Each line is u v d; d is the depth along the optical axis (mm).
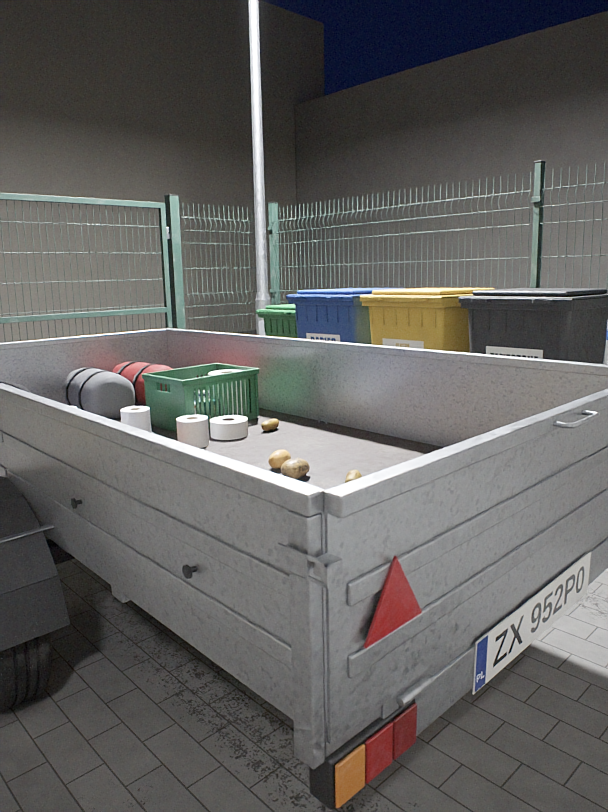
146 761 1427
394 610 863
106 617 2065
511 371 1932
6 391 1531
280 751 1454
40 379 2955
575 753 1414
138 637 1945
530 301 2871
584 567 1422
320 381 2572
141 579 1171
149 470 1076
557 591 1325
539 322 2892
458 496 968
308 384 2629
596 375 1739
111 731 1527
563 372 1809
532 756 1411
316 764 822
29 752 1454
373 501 778
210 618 1002
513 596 1160
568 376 1799
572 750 1424
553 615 1329
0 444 1713
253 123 4782
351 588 799
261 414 2756
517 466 1097
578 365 1768
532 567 1203
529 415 1910
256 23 4632
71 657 1840
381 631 848
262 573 864
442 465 879
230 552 915
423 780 1354
